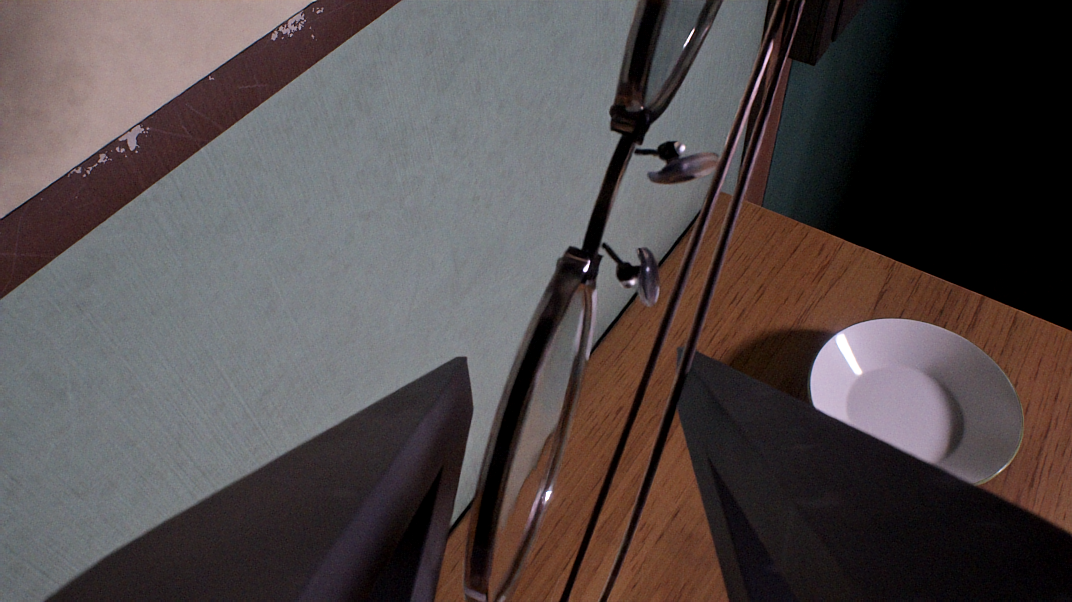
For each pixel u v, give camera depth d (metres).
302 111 0.220
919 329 0.463
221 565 0.066
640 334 0.501
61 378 0.193
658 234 0.513
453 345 0.349
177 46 0.182
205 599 0.061
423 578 0.097
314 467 0.083
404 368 0.324
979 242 1.443
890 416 0.445
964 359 0.452
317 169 0.235
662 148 0.111
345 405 0.300
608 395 0.475
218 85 0.194
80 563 0.223
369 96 0.240
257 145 0.212
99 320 0.195
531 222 0.361
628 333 0.502
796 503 0.071
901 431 0.439
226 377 0.240
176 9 0.178
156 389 0.219
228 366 0.239
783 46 0.098
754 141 0.100
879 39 0.855
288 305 0.250
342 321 0.276
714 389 0.099
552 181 0.361
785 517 0.074
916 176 1.556
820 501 0.071
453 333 0.345
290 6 0.203
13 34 0.152
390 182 0.266
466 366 0.117
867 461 0.077
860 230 1.344
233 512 0.074
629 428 0.104
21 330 0.179
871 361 0.465
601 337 0.506
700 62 0.448
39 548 0.208
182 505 0.248
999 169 1.553
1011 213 1.481
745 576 0.092
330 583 0.068
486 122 0.297
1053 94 1.556
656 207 0.489
